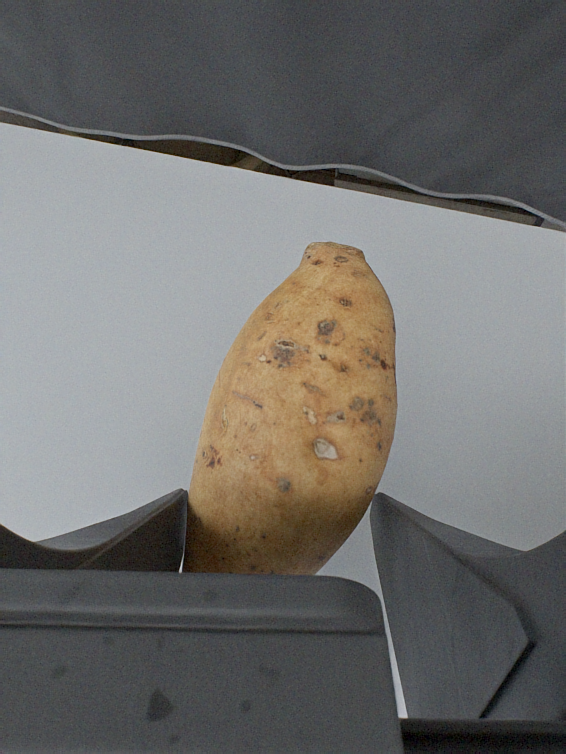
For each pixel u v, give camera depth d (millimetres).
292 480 124
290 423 128
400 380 236
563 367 235
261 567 128
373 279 148
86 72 250
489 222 260
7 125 295
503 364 236
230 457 130
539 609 64
